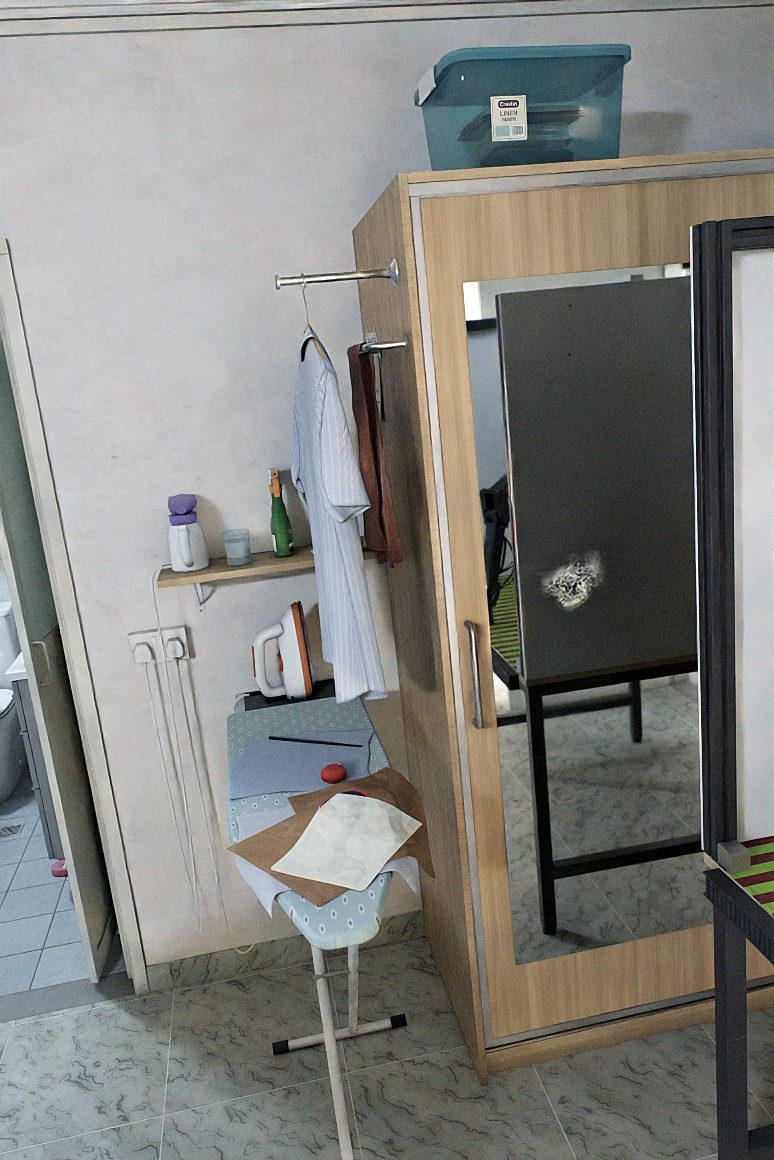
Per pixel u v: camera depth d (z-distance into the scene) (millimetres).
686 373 1795
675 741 1977
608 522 1834
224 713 2388
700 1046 2124
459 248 1661
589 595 1861
